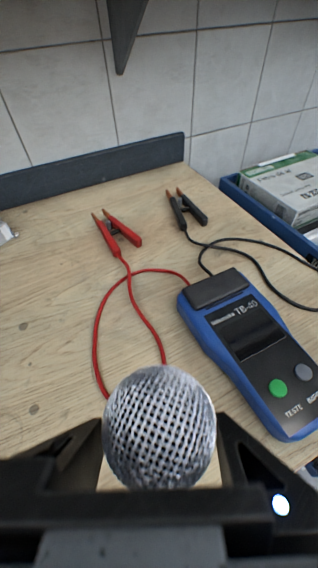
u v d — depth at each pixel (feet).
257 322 0.990
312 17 1.837
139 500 0.187
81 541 0.172
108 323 1.151
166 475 0.266
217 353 0.933
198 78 1.790
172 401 0.300
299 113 2.431
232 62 1.816
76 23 1.316
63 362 1.038
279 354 0.906
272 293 1.227
